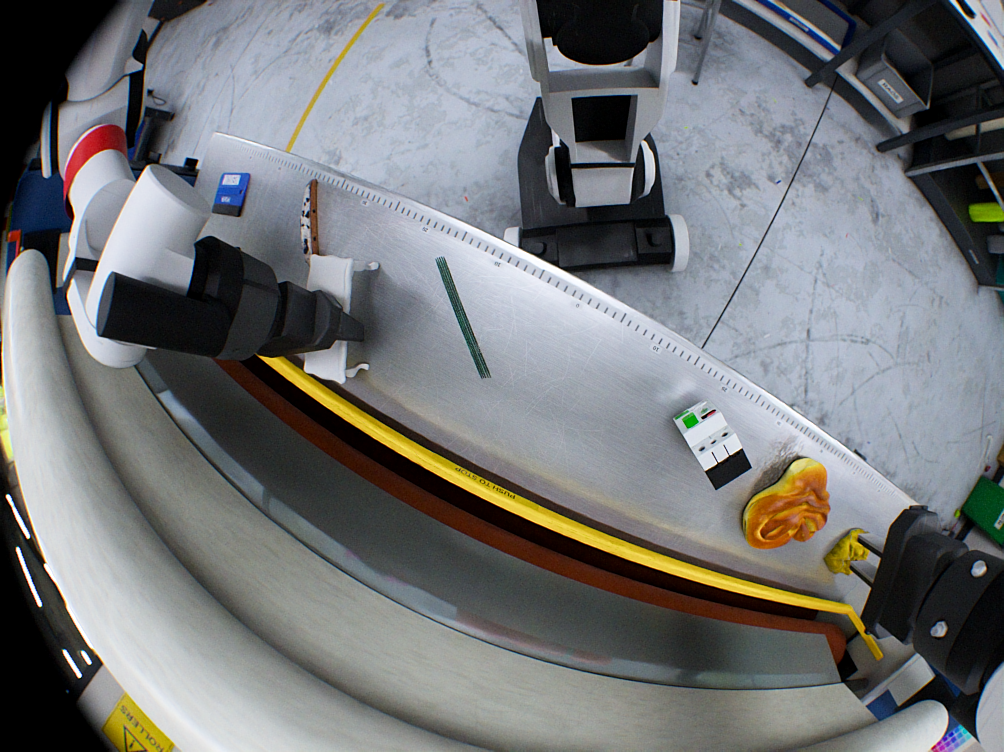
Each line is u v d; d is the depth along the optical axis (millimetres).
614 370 393
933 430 1398
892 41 582
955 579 109
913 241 1121
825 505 402
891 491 449
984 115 356
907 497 456
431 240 354
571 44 258
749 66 951
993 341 1231
